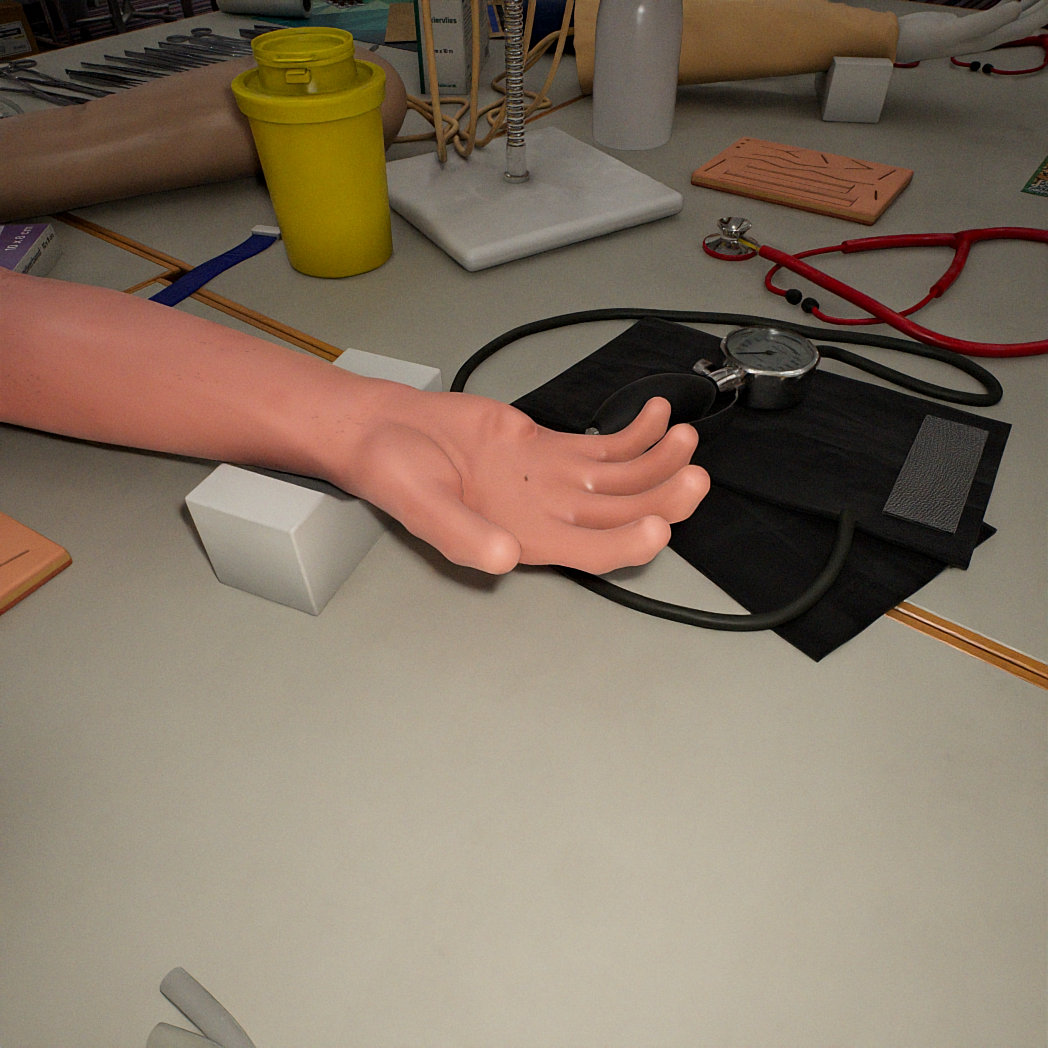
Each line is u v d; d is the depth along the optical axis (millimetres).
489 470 365
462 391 523
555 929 288
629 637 381
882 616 389
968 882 297
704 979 275
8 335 414
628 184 718
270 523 356
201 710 355
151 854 309
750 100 953
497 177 733
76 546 429
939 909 291
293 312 606
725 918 289
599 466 366
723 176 754
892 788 325
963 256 636
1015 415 503
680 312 583
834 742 340
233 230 711
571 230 663
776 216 718
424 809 321
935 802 320
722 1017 267
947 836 310
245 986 275
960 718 347
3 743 344
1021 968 276
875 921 288
